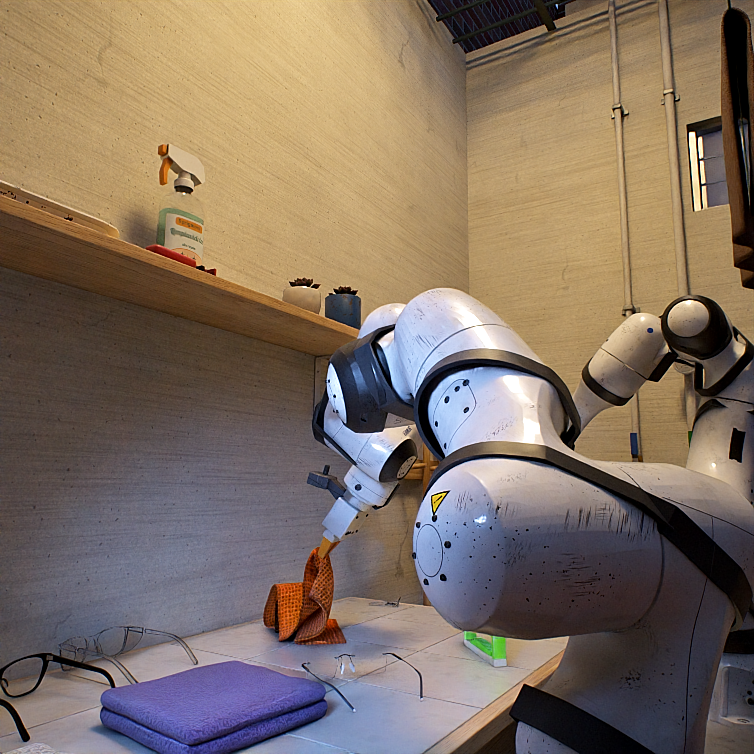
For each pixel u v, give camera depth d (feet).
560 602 1.149
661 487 1.327
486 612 1.139
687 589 1.261
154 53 3.969
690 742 1.197
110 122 3.654
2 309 3.053
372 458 3.414
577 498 1.205
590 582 1.161
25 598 3.037
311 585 3.811
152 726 2.139
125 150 3.727
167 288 3.367
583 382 4.289
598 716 1.244
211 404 4.139
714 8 6.845
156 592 3.666
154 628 3.635
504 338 1.730
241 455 4.334
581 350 7.068
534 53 7.914
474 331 1.751
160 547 3.714
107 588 3.405
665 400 6.537
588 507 1.201
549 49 7.813
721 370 3.716
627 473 1.338
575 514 1.178
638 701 1.249
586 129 7.411
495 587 1.120
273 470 4.595
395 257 6.384
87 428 3.380
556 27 7.806
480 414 1.508
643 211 6.931
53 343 3.257
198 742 2.032
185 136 4.132
